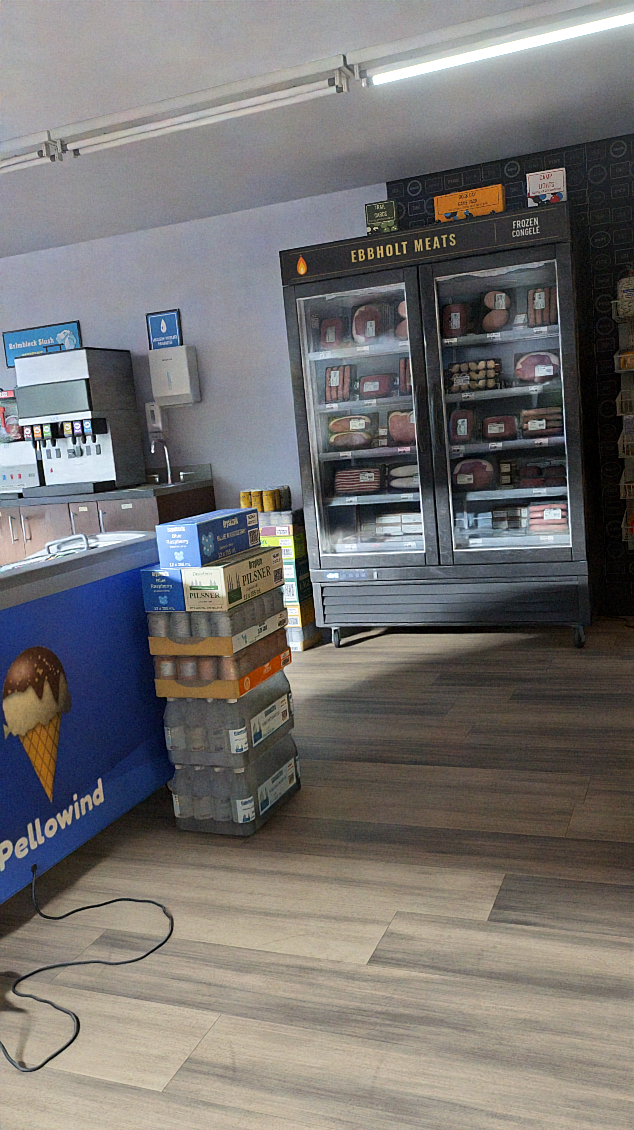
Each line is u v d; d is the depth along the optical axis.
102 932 2.234
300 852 2.560
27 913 2.361
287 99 3.486
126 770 2.704
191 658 2.660
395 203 4.419
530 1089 1.586
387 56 3.246
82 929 2.257
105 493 5.297
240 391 5.646
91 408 5.359
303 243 5.342
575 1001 1.809
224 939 2.152
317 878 2.403
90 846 2.726
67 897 2.426
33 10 2.765
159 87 3.452
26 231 5.465
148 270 5.739
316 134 4.173
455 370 4.545
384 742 3.381
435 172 5.001
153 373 5.699
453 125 4.227
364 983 1.932
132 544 2.785
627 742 3.156
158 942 2.165
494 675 4.112
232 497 5.787
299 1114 1.578
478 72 3.602
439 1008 1.827
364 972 1.970
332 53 3.288
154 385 5.711
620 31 3.332
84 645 2.539
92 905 2.357
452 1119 1.535
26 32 2.904
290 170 4.707
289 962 2.034
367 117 4.007
